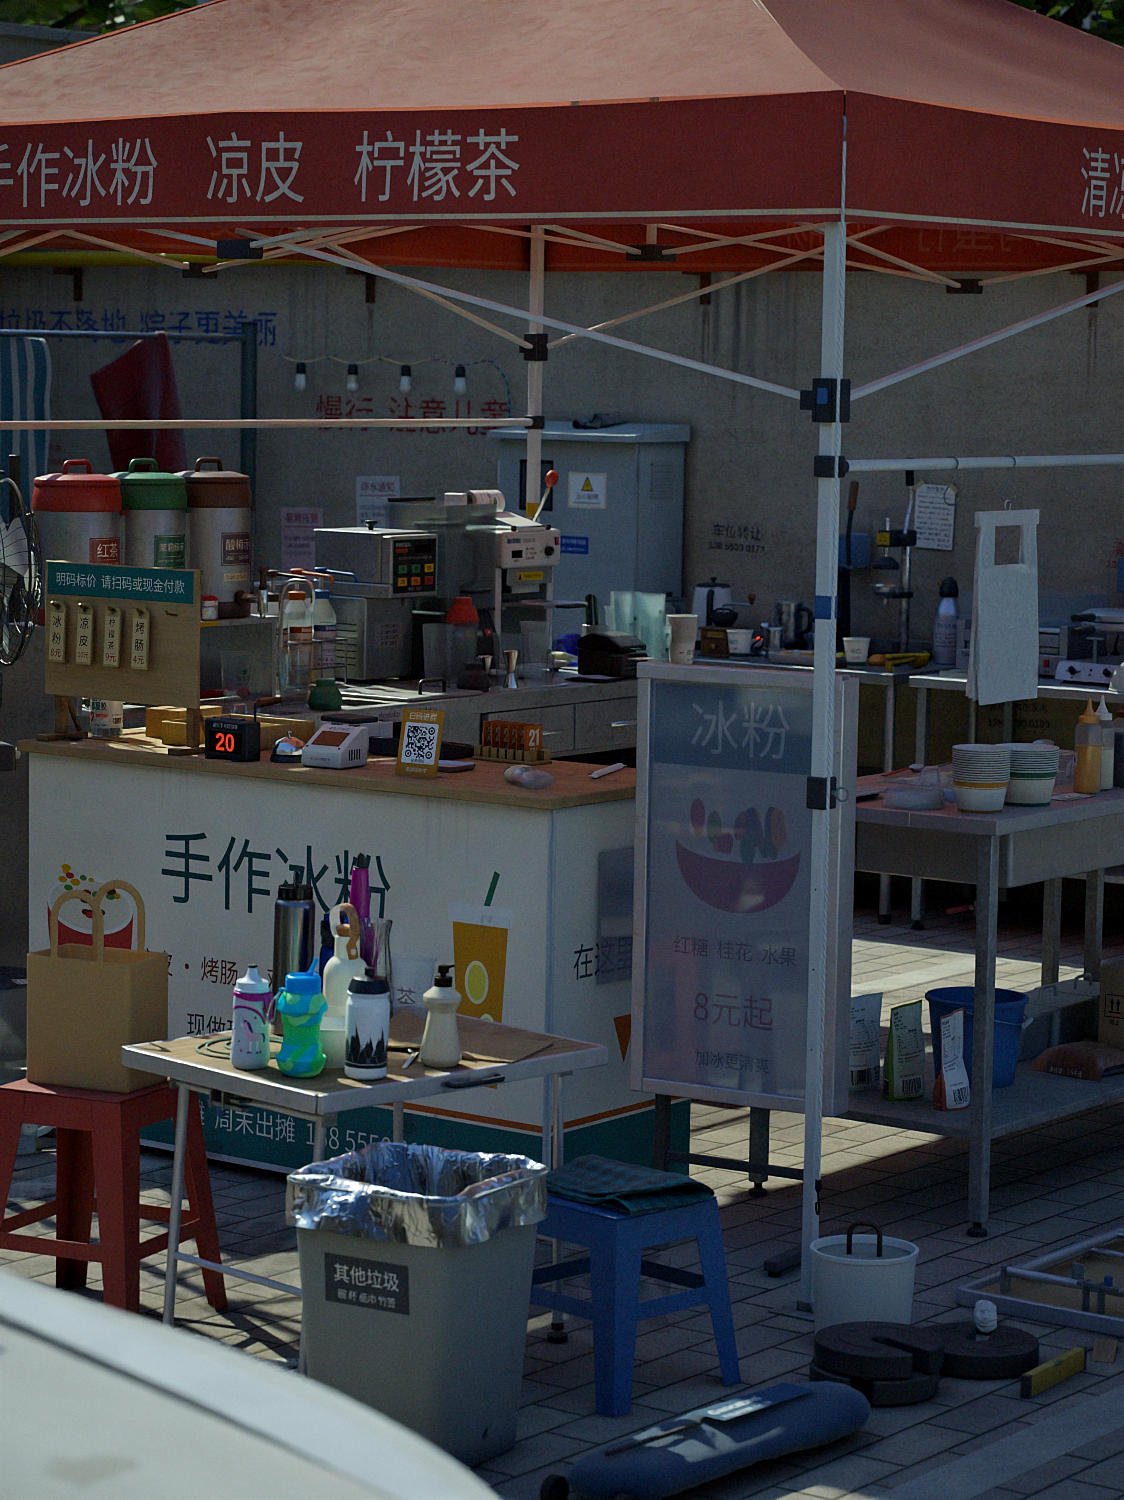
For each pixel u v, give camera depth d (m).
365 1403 5.746
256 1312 6.703
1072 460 7.308
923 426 11.942
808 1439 5.815
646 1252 7.205
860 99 6.529
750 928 7.142
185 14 8.358
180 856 7.825
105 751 7.910
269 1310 6.719
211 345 13.815
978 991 7.333
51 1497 2.554
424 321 13.179
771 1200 7.671
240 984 6.155
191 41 8.222
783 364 12.255
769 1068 7.145
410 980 7.460
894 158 6.642
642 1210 6.112
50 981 6.547
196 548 9.252
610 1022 7.424
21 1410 2.729
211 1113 7.826
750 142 6.613
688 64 7.013
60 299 14.279
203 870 7.787
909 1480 5.762
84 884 8.007
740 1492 5.686
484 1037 6.509
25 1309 2.946
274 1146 7.722
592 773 7.519
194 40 8.224
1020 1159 8.109
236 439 13.774
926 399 11.927
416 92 7.391
